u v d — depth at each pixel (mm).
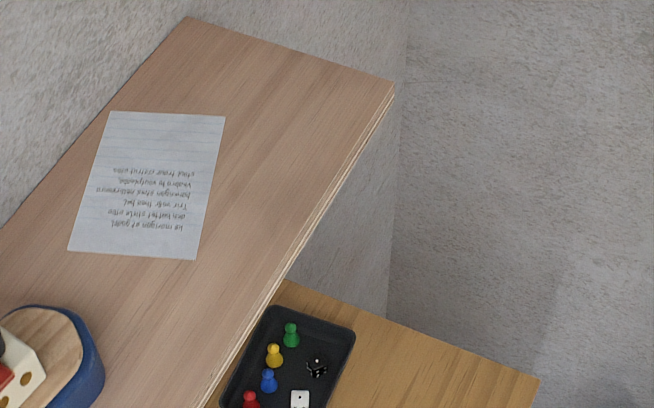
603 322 1457
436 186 1406
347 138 583
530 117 1220
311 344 889
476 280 1529
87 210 549
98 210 549
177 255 528
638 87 1102
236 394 855
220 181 562
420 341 893
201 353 489
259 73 621
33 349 453
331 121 593
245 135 586
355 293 1445
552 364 1604
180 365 484
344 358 877
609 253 1337
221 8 709
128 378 479
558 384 1641
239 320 502
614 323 1446
